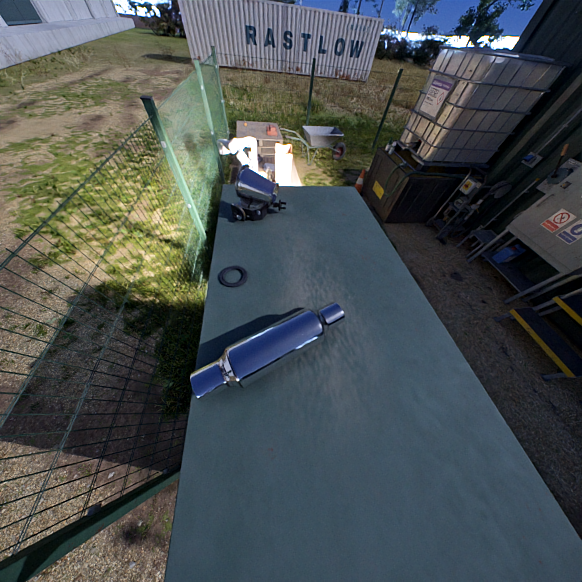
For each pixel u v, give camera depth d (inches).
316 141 164.95
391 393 17.02
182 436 54.19
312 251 27.01
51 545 21.07
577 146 83.78
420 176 109.47
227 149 61.57
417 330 20.99
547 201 81.09
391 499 13.10
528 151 98.13
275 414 15.38
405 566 11.47
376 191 137.85
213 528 11.70
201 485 12.72
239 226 28.88
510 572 11.68
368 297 23.08
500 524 12.84
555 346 75.18
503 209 107.62
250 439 14.33
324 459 14.02
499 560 11.92
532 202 97.98
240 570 10.89
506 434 15.93
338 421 15.46
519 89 85.06
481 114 91.13
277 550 11.42
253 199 28.08
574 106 83.05
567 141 85.58
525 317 82.37
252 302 21.30
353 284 24.08
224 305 20.78
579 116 82.74
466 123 93.46
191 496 12.40
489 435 15.78
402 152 130.62
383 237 30.31
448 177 112.28
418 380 17.88
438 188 114.82
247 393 16.08
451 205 116.05
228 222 29.22
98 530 26.54
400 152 130.37
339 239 29.08
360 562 11.42
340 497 12.94
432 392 17.37
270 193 26.42
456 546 12.11
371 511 12.68
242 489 12.78
